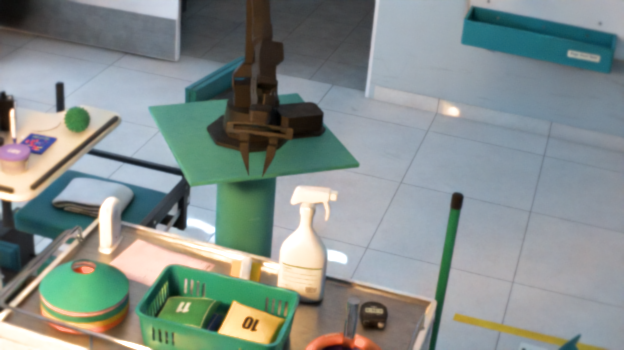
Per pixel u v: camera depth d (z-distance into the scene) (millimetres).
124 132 4737
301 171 2387
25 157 2266
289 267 2133
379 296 2211
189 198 3326
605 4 4653
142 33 5517
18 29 5774
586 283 3884
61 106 3335
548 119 5046
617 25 4677
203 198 4245
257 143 2471
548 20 4775
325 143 2520
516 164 4762
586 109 4957
